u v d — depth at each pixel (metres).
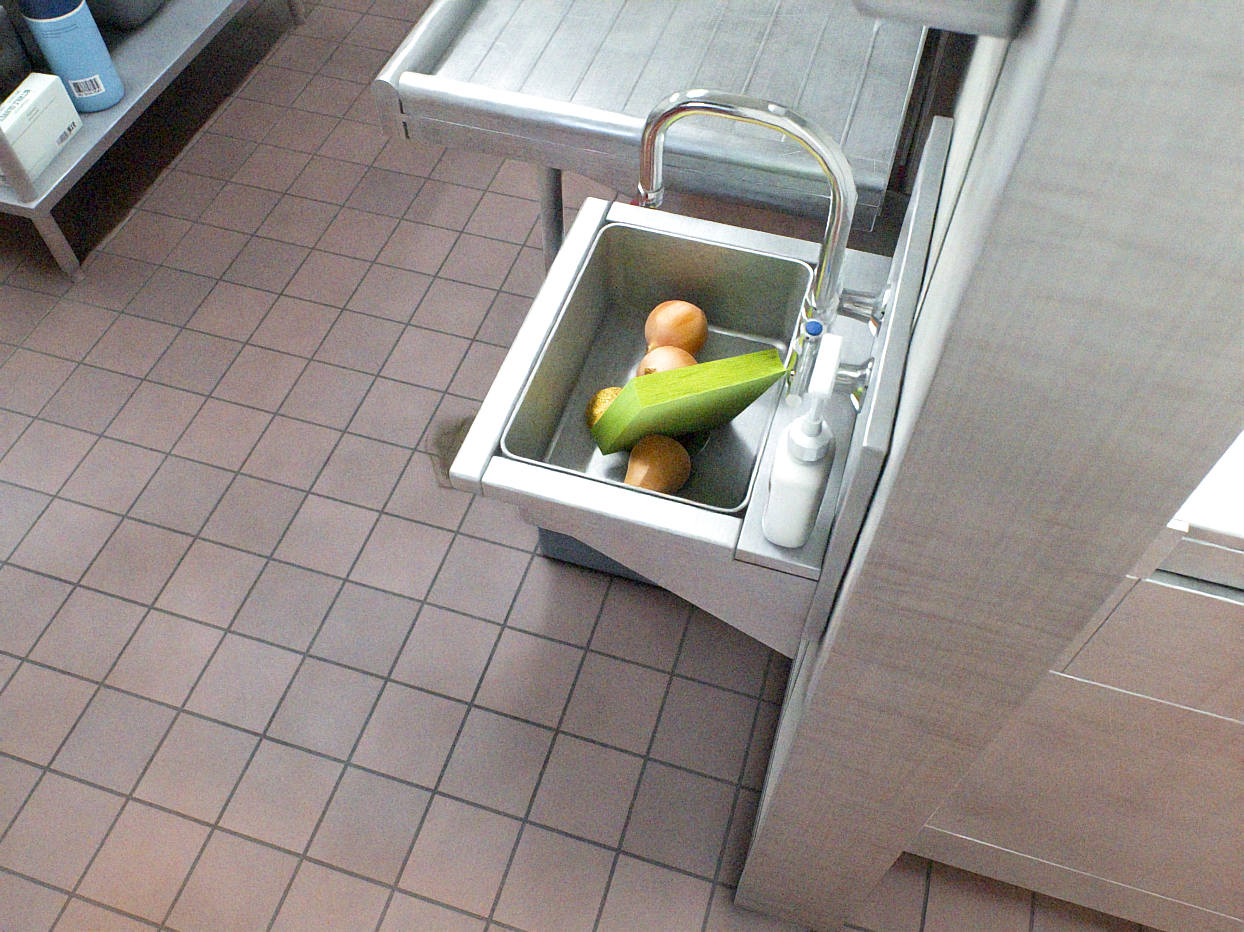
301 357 2.232
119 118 2.343
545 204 1.855
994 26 0.570
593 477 0.995
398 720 1.753
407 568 1.925
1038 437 0.575
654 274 1.247
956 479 0.625
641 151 0.884
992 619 0.735
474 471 0.999
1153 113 0.411
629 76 1.340
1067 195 0.451
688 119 1.287
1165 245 0.456
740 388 1.049
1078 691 0.997
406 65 1.288
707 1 1.442
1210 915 1.337
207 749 1.725
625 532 0.986
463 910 1.576
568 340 1.162
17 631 1.853
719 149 1.196
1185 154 0.420
